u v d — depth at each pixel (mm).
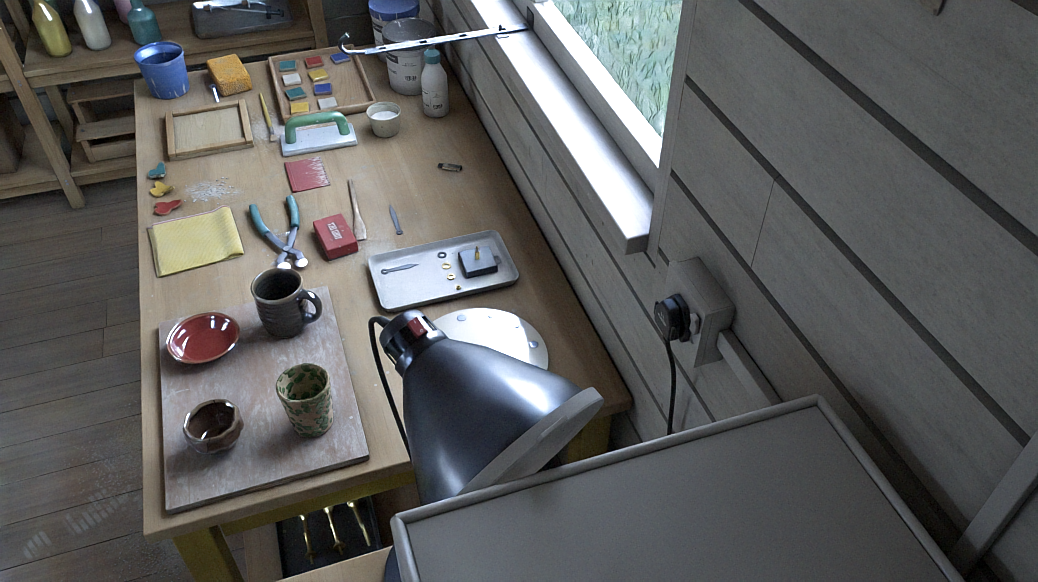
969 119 539
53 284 2567
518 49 1416
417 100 1860
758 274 831
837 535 616
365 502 1791
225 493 1133
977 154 539
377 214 1575
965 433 606
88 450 2133
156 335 1355
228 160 1698
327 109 1794
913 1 562
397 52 1802
